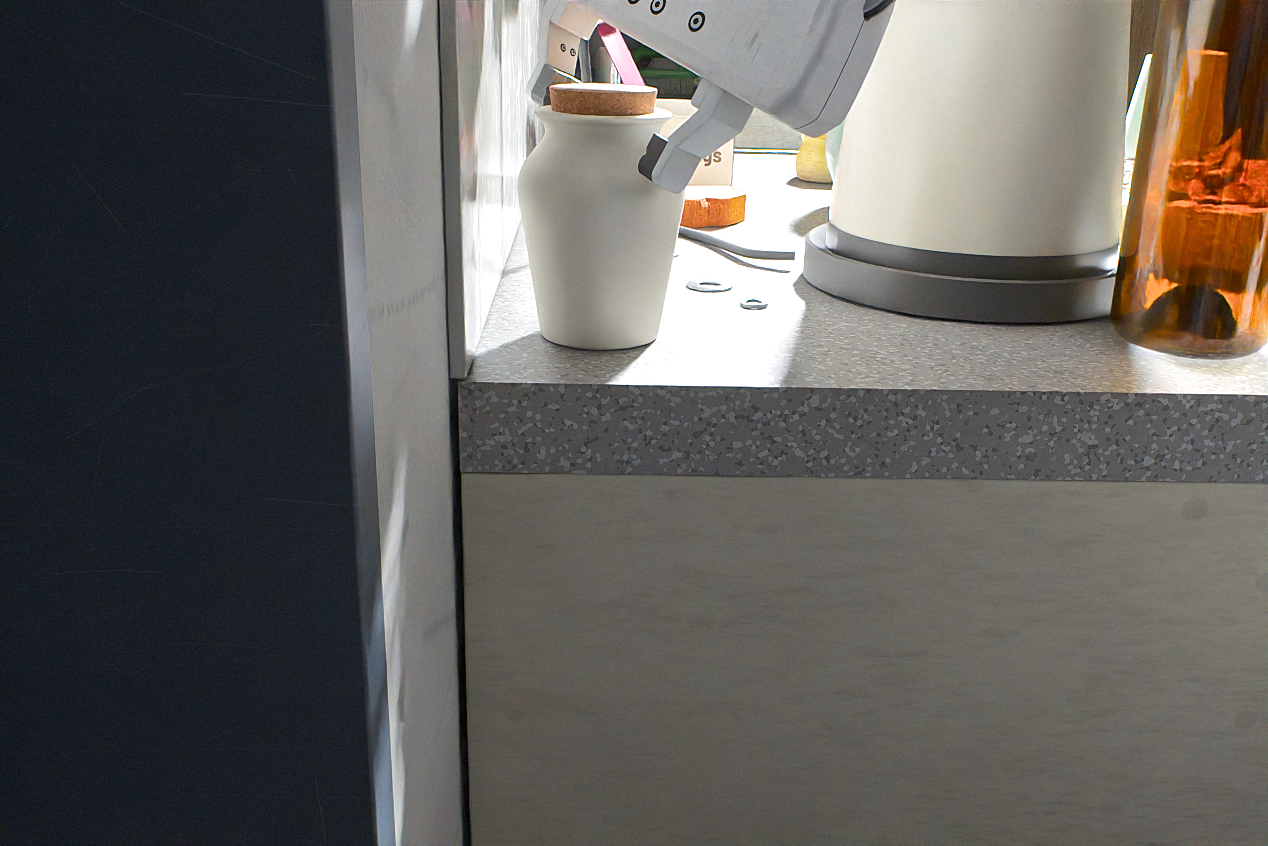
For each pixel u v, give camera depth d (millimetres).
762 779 570
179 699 331
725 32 471
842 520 525
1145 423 514
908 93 606
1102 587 540
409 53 386
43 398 301
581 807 572
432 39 438
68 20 271
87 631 323
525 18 846
